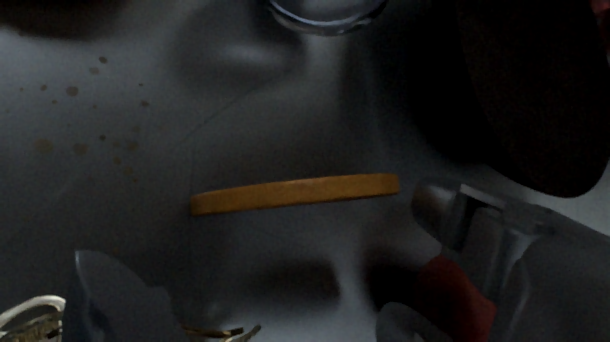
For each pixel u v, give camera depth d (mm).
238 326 174
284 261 191
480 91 296
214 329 168
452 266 194
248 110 193
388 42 253
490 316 176
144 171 163
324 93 219
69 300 87
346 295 207
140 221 159
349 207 216
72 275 91
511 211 115
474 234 122
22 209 139
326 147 214
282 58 208
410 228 239
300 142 206
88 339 72
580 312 55
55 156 147
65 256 144
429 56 245
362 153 227
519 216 111
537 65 321
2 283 134
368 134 232
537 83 320
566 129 304
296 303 191
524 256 82
